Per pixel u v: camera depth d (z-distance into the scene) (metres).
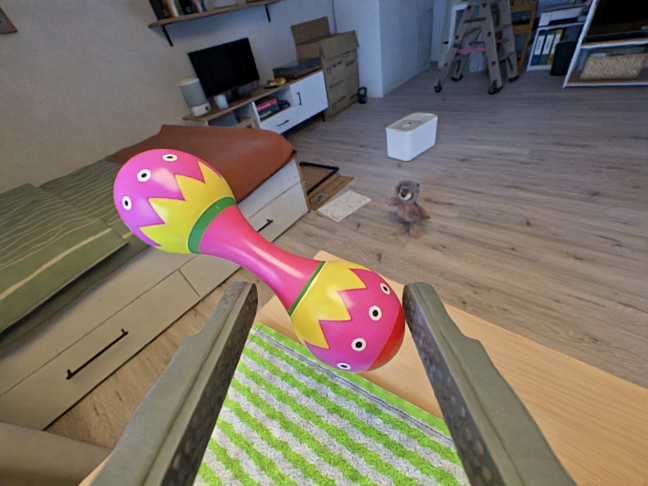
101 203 1.208
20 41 1.572
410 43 3.581
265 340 0.265
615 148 1.675
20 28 1.558
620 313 0.939
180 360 0.079
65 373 0.992
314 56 2.852
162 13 1.911
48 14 1.619
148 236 0.108
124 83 1.983
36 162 1.771
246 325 0.107
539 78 2.888
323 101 3.009
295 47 2.987
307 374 0.232
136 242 1.014
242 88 2.673
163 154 0.109
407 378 0.219
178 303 1.253
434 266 1.247
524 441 0.058
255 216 1.439
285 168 1.494
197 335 0.087
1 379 0.861
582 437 0.173
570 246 1.189
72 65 1.758
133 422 0.062
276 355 0.251
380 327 0.099
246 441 0.203
